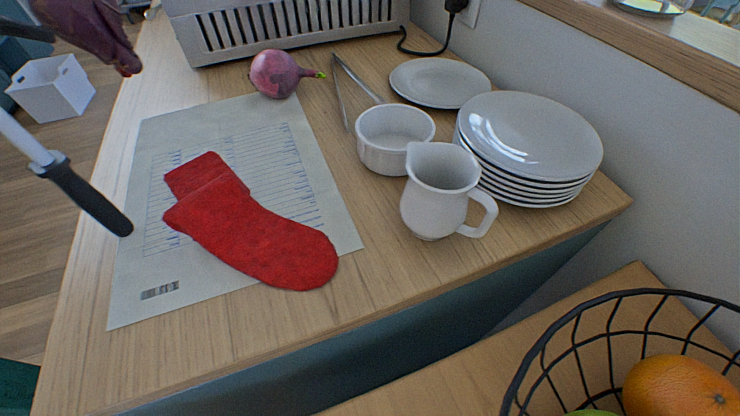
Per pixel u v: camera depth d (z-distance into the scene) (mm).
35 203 1488
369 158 334
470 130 320
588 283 444
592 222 313
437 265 274
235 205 289
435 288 264
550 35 379
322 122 411
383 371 553
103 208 256
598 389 256
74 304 247
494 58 489
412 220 263
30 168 212
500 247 286
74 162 1696
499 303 463
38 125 1955
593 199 324
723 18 2048
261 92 427
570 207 316
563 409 227
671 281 325
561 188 283
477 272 276
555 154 302
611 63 320
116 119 427
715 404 172
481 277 299
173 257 278
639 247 352
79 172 1639
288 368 289
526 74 438
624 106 321
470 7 488
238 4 456
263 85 406
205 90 473
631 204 347
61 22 224
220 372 227
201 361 221
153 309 245
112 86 2279
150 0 3109
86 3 224
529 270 365
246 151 373
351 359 362
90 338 229
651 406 191
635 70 299
